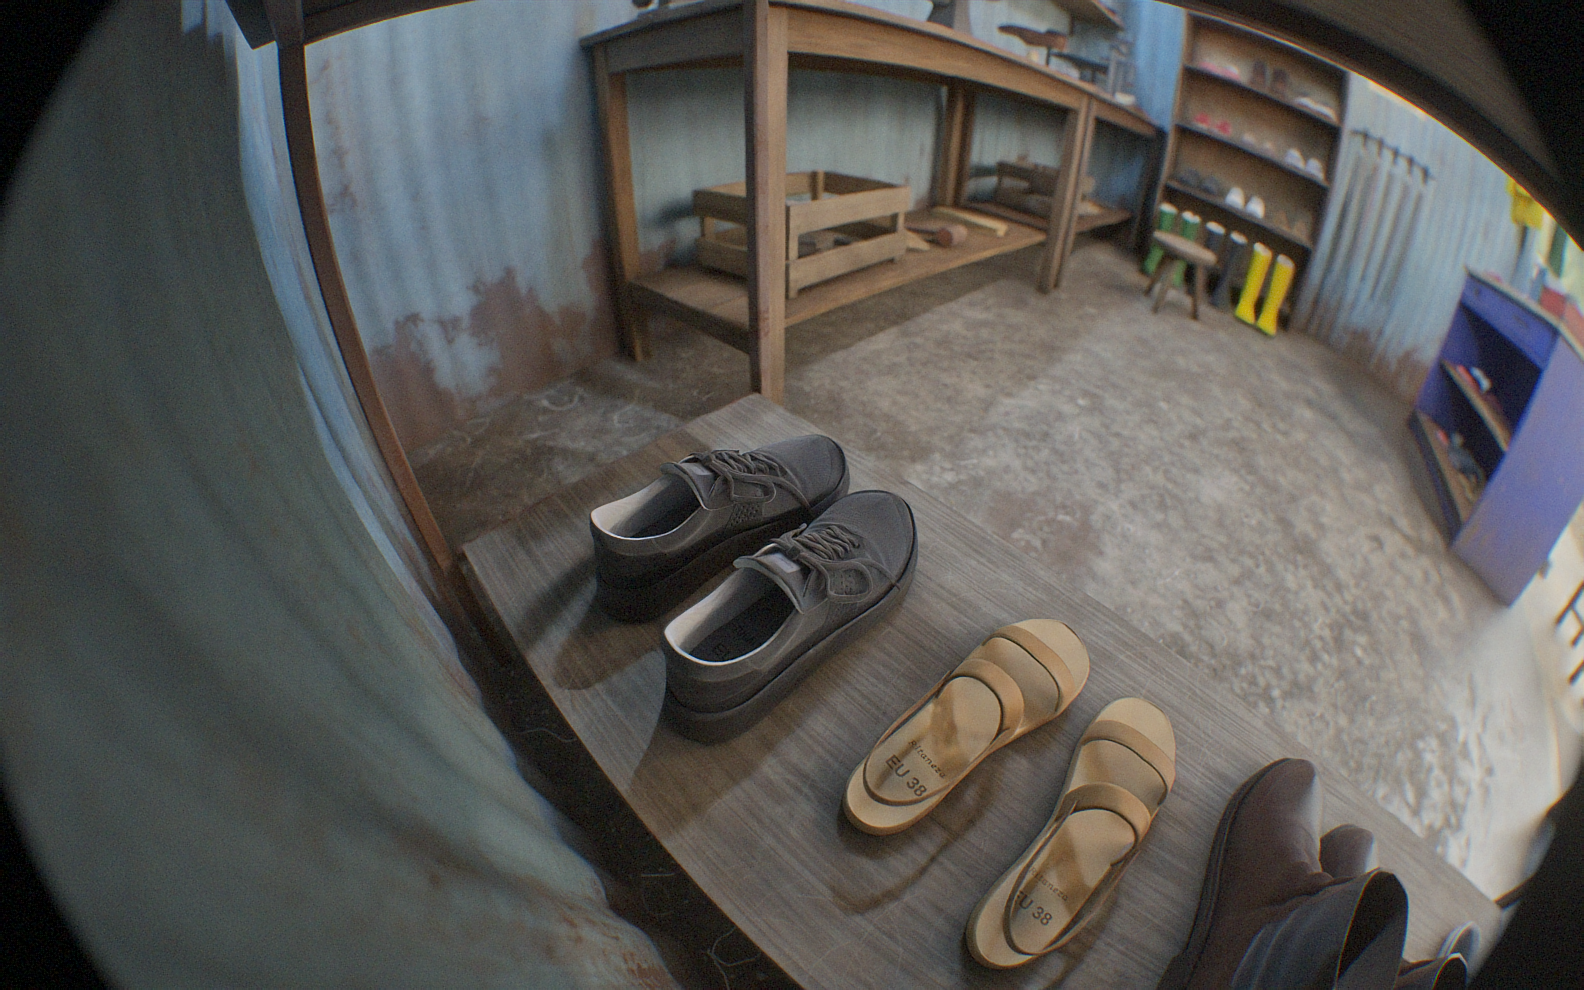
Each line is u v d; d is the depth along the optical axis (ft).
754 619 1.453
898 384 4.082
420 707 0.788
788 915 0.958
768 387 2.570
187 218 0.345
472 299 3.296
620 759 1.233
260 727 0.263
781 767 1.236
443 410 3.529
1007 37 5.566
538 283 3.606
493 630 2.089
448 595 2.527
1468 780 1.047
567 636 1.503
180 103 0.249
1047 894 0.902
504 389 3.834
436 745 0.781
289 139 0.726
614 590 1.487
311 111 1.762
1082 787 1.019
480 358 3.574
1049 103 4.541
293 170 0.784
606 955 0.689
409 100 2.182
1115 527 2.946
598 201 3.565
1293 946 0.406
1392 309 4.809
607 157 3.224
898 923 0.936
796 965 0.869
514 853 0.742
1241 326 6.046
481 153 2.756
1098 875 0.916
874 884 1.010
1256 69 4.520
